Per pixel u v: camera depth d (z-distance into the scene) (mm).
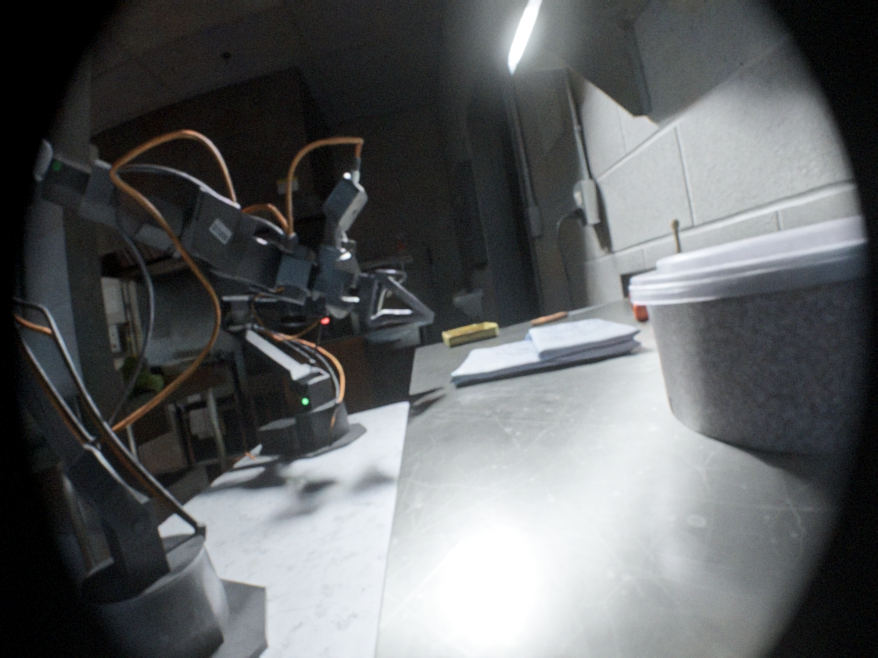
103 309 1078
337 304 385
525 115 1588
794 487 108
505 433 232
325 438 880
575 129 1132
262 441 957
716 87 606
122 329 4085
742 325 134
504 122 4171
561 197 1384
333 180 4126
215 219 384
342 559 430
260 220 429
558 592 100
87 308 1009
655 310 185
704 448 153
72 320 948
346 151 4252
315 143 423
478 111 2664
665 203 820
